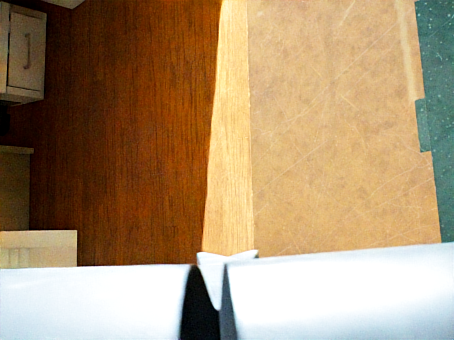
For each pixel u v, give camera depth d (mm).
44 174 2193
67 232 1975
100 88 1987
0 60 2081
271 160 354
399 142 299
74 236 1992
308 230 333
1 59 2083
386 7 308
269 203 353
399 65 301
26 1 2365
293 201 341
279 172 349
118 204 1882
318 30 336
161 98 1773
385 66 307
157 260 1740
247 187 1523
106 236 1914
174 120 1727
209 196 1613
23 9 2149
